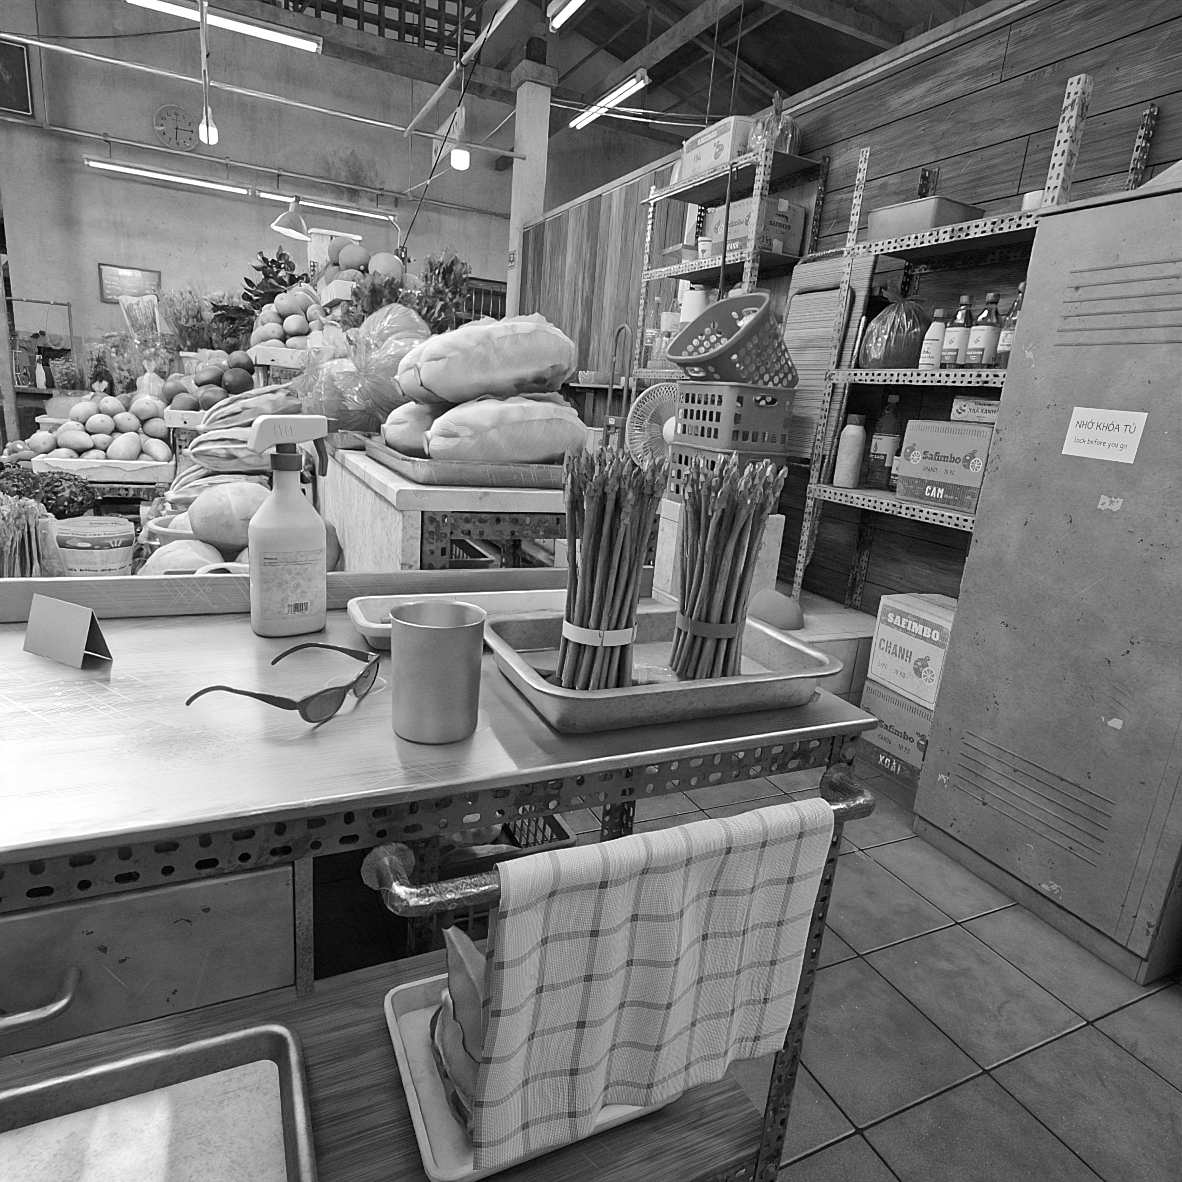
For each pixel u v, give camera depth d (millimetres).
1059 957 1621
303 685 746
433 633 616
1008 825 1791
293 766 590
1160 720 1489
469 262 8332
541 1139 645
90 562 1619
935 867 1915
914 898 1781
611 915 608
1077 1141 1198
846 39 6942
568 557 750
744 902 676
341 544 1646
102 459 2751
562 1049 631
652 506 721
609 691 665
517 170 5701
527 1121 637
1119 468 1541
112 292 7020
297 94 7243
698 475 803
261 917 561
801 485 3065
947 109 2397
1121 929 1570
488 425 1147
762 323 2431
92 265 6912
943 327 2187
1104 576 1575
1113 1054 1375
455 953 1012
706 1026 704
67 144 6615
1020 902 1790
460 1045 928
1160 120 1859
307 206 7524
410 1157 882
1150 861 1515
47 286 6813
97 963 518
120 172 6823
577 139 8484
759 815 675
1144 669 1512
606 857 600
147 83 6741
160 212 7026
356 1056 1007
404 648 626
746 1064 1286
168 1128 889
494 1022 585
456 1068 903
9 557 1446
